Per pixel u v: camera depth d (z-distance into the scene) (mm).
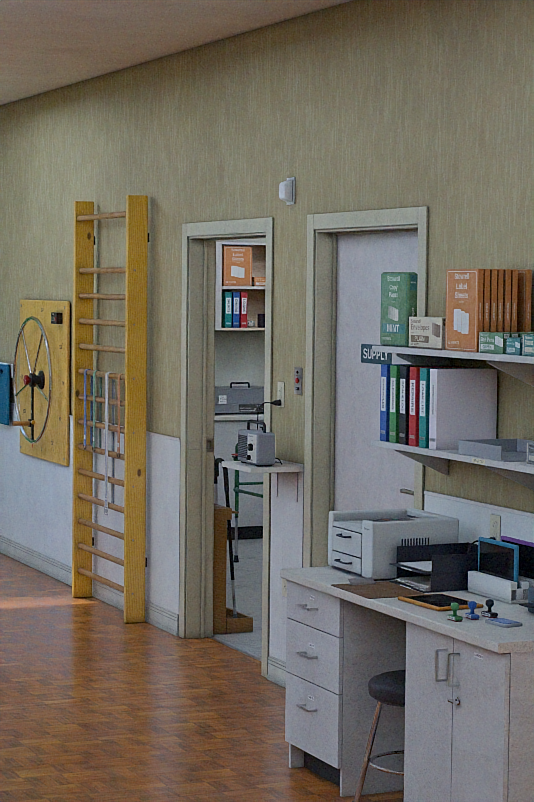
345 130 8095
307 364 8450
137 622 10344
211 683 8781
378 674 6715
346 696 6831
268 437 8483
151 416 10310
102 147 10984
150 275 10291
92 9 8357
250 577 11991
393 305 7186
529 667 5791
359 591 6671
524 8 6770
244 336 14281
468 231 7156
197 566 9884
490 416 6958
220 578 10017
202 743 7628
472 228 7128
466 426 6920
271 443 8490
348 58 8058
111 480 10559
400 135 7641
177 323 9933
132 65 10472
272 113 8785
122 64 10430
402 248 7845
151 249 10271
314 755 7011
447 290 6804
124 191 10651
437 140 7364
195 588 9887
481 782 5899
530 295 6701
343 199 8122
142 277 10232
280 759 7383
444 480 7354
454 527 7042
